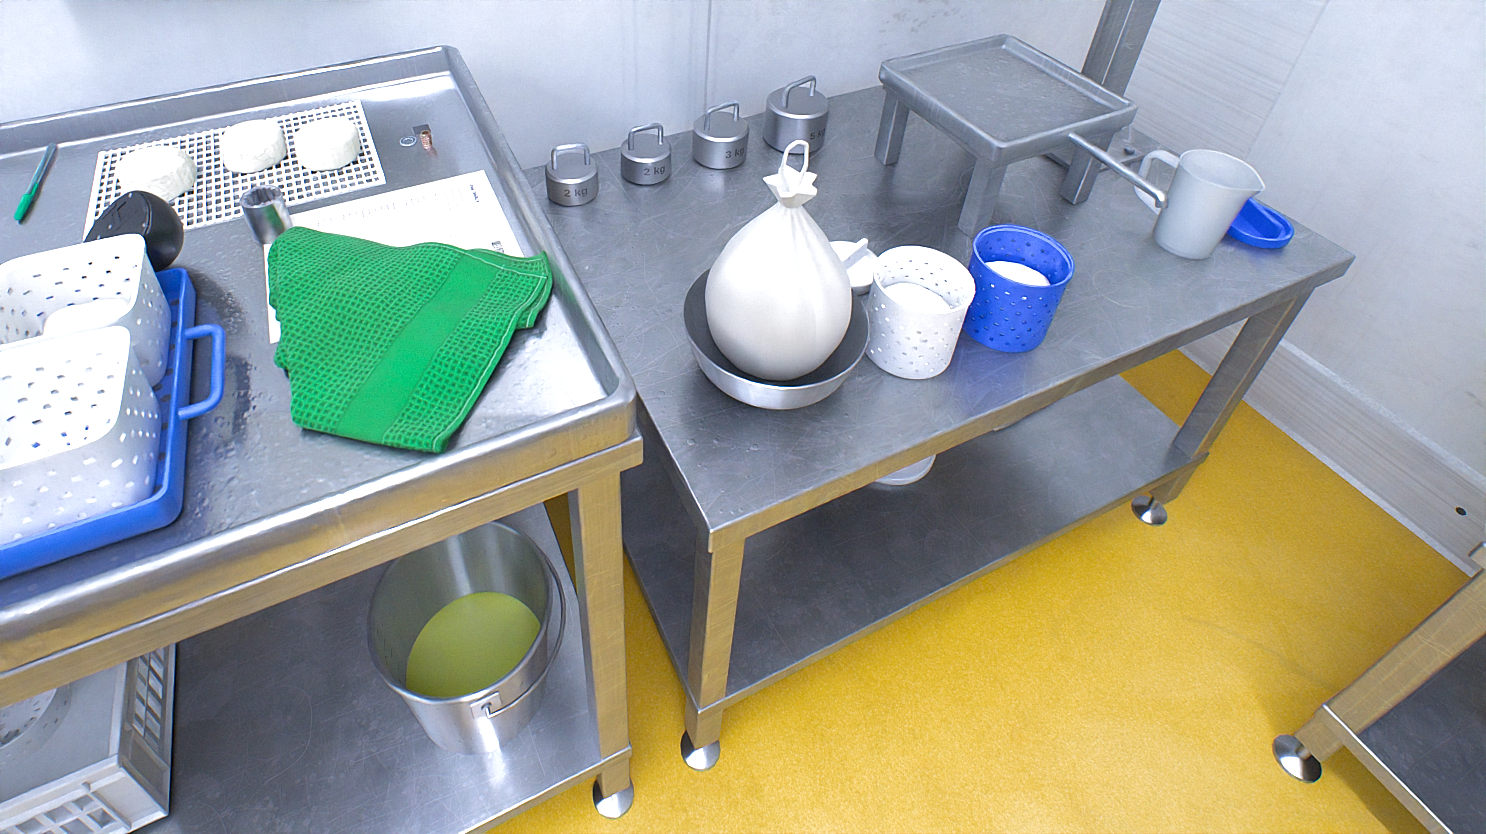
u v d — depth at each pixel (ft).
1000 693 4.124
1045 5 5.456
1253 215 3.791
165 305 2.339
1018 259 3.318
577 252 3.658
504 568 3.607
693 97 4.626
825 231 3.789
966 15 5.191
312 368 2.173
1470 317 4.430
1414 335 4.695
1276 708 4.073
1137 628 4.390
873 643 4.320
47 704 3.296
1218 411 4.293
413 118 3.360
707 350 3.089
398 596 3.367
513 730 3.333
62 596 1.608
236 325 2.390
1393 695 3.336
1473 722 3.565
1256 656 4.275
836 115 4.657
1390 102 4.540
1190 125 5.655
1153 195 3.215
